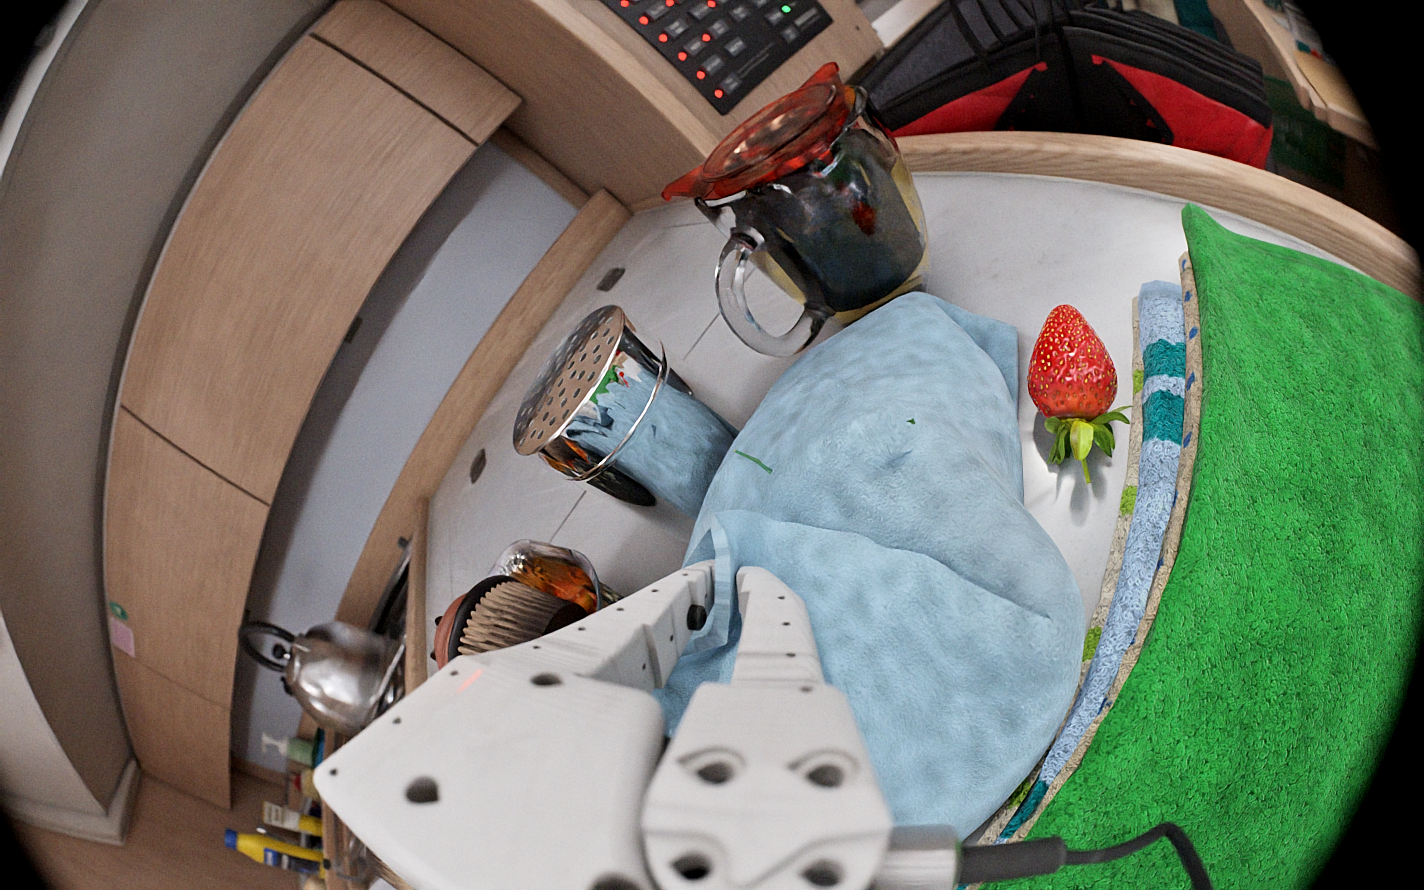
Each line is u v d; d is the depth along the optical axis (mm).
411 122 395
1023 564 69
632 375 150
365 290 461
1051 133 134
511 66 372
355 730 474
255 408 434
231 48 173
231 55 182
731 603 105
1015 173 166
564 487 343
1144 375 88
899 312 146
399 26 315
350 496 703
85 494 258
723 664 101
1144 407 85
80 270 141
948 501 86
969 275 170
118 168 128
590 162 549
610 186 597
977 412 105
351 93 335
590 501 305
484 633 141
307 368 458
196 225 292
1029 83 131
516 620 146
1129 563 73
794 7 342
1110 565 85
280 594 682
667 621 88
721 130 391
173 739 442
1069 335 98
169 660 424
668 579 100
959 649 74
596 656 70
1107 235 118
